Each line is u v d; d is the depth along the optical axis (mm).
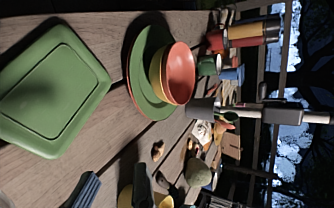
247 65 6422
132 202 126
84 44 256
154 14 400
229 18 1080
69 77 229
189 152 654
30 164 205
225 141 1483
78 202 144
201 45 691
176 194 561
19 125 183
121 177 345
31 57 187
